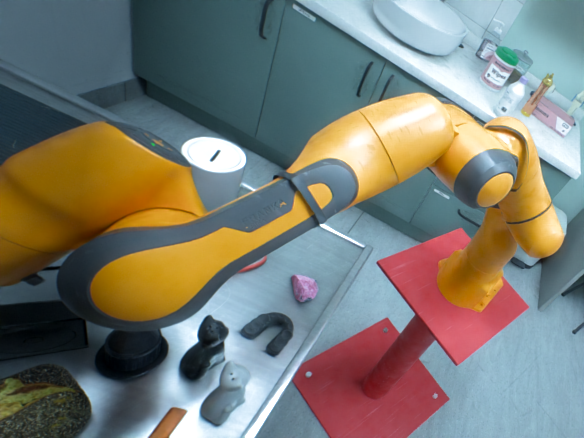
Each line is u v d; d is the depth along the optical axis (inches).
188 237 14.33
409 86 62.86
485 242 38.08
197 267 14.51
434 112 20.68
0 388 17.25
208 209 28.42
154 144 15.79
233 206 15.13
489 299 45.17
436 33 60.28
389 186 20.89
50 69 56.01
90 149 14.59
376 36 59.44
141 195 15.84
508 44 79.23
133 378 20.74
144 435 19.64
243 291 26.39
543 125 73.04
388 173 19.96
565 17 75.13
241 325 24.99
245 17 59.33
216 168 26.69
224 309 25.05
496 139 25.93
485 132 24.51
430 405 62.93
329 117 67.70
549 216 33.92
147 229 13.97
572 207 100.87
